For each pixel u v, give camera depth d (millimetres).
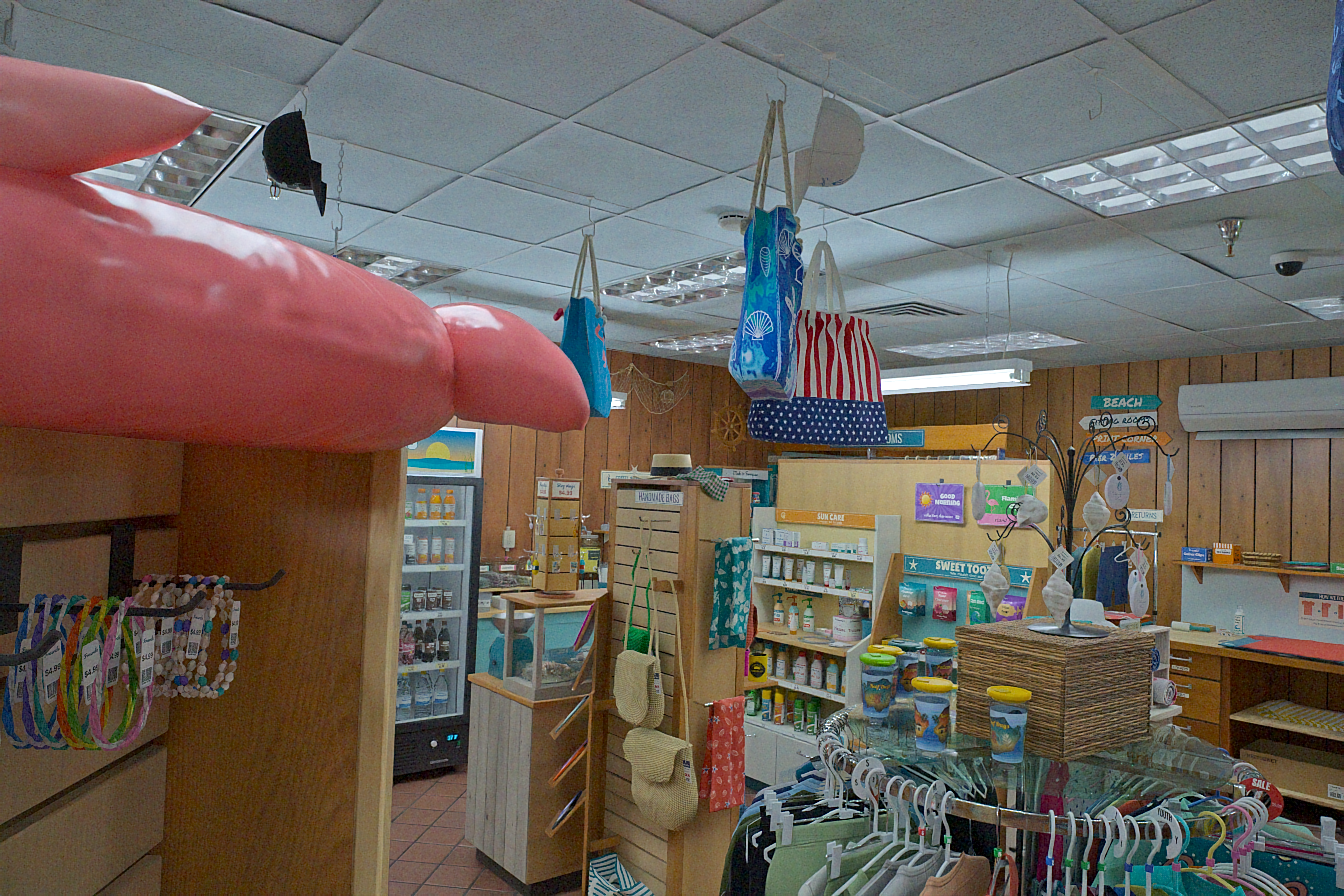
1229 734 5040
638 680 3202
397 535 636
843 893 1729
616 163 2768
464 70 2160
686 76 2151
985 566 4362
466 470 5171
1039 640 1878
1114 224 3164
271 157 2193
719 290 4641
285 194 3192
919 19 1848
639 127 2475
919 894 1703
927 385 3735
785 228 1860
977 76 2092
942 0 1772
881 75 2107
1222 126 2294
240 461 630
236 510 629
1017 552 4271
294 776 625
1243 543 5678
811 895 1714
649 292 4638
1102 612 3972
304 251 444
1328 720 4848
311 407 437
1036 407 6842
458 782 4987
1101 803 2193
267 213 3443
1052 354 6140
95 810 531
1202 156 2500
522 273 4316
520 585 5988
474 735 3985
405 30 1972
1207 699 5118
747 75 2134
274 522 630
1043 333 5436
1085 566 5970
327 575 632
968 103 2239
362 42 2034
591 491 6586
